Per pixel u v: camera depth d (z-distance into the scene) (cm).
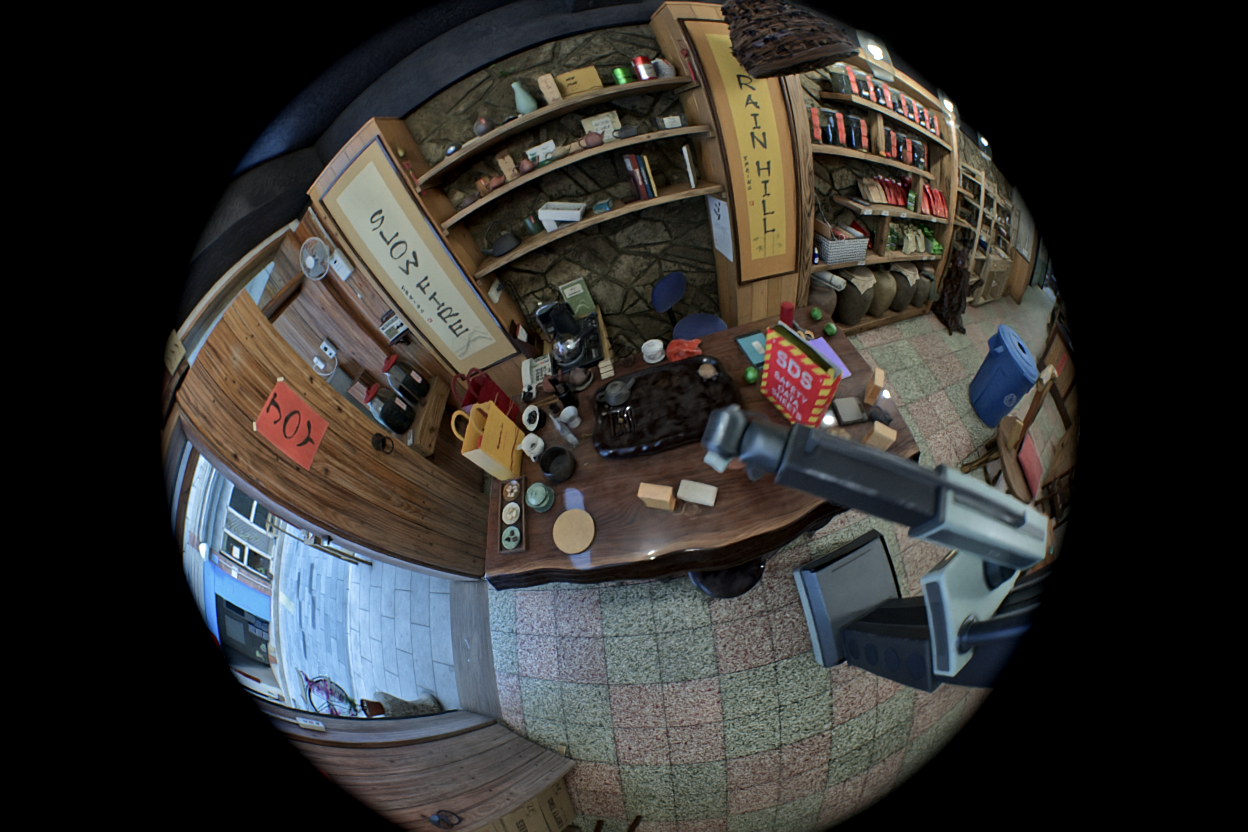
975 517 15.5
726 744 71.5
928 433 118.0
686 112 80.0
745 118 65.8
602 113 80.7
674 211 130.7
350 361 154.4
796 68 23.9
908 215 87.4
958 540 17.9
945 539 20.2
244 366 36.8
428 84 38.4
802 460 33.3
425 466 143.3
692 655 110.6
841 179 101.0
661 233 140.5
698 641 114.3
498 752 68.2
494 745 73.6
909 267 126.8
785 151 76.8
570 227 109.5
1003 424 53.8
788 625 103.1
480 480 214.0
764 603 114.6
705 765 65.1
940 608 19.9
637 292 173.1
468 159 83.8
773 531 72.0
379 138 42.9
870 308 165.8
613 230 138.0
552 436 117.3
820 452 32.8
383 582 186.8
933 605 22.4
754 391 99.4
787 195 96.8
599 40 42.4
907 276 128.5
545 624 140.3
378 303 119.3
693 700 94.7
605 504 93.6
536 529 95.7
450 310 125.4
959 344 129.5
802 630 98.5
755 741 67.2
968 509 16.9
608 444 101.1
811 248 121.9
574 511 93.9
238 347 32.0
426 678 125.0
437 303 120.0
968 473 87.5
